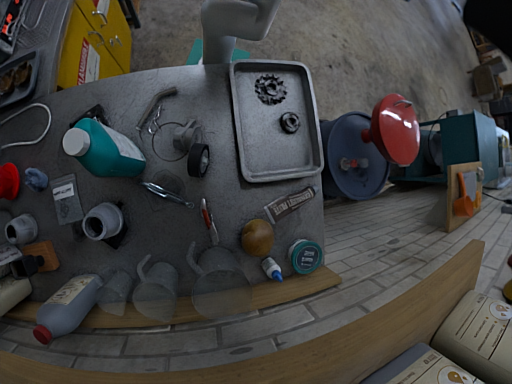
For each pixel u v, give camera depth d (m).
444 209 0.697
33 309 0.323
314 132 0.502
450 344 0.106
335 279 0.486
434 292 0.115
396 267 0.523
